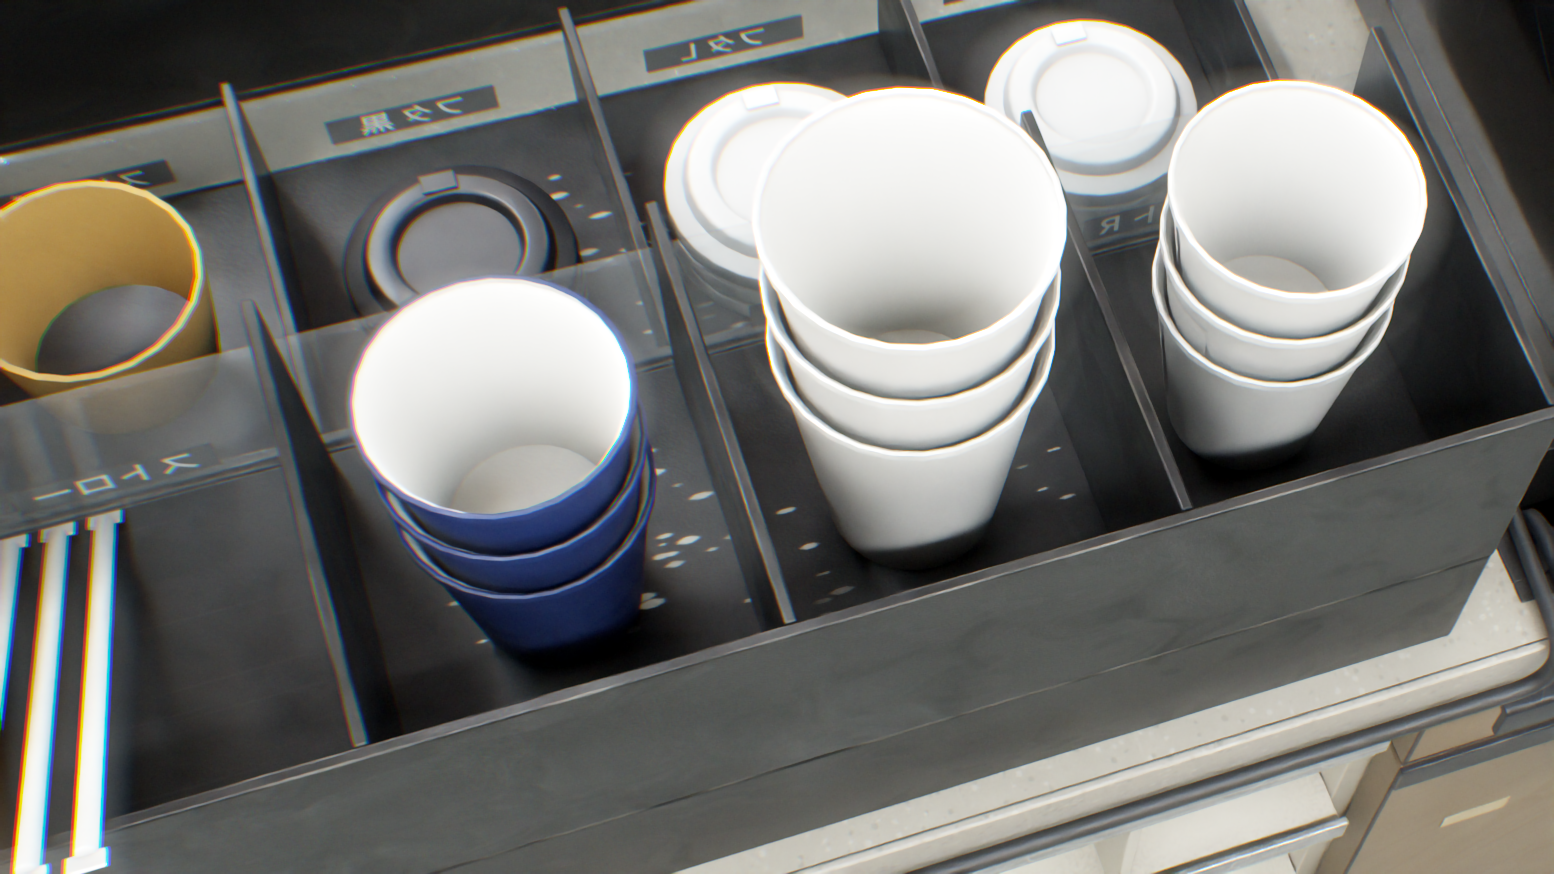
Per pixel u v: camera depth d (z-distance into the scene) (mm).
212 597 753
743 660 663
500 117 915
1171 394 788
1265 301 692
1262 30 968
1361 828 1177
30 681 736
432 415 687
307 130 904
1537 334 885
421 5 892
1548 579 880
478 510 713
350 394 641
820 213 677
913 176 682
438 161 891
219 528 762
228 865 666
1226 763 859
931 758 790
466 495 715
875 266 713
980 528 774
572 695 647
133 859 640
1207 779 856
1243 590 752
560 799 708
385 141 906
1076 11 948
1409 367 818
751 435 795
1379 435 819
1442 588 817
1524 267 879
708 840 786
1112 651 760
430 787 666
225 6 857
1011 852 837
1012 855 837
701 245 854
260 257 868
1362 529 740
